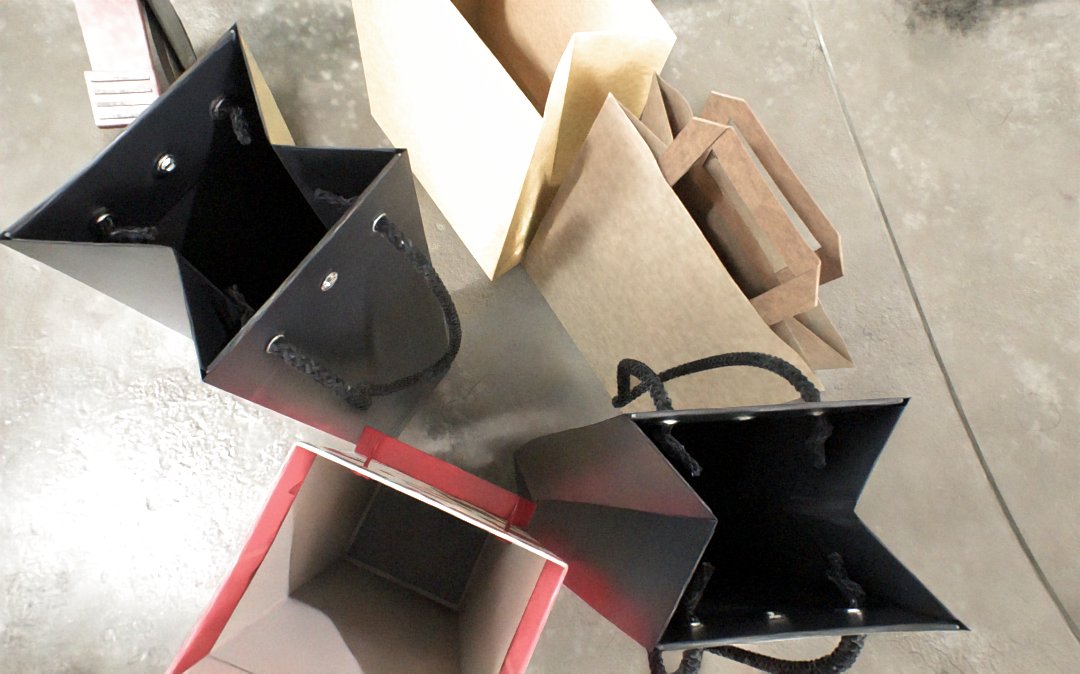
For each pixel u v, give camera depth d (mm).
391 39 473
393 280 286
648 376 241
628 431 214
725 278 371
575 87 425
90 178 204
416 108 513
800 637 196
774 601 257
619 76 421
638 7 403
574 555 338
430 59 437
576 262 524
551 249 549
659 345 477
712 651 322
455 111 453
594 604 267
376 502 558
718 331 403
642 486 247
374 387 308
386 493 561
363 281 255
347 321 268
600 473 294
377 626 400
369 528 553
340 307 251
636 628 211
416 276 312
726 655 314
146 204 232
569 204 485
